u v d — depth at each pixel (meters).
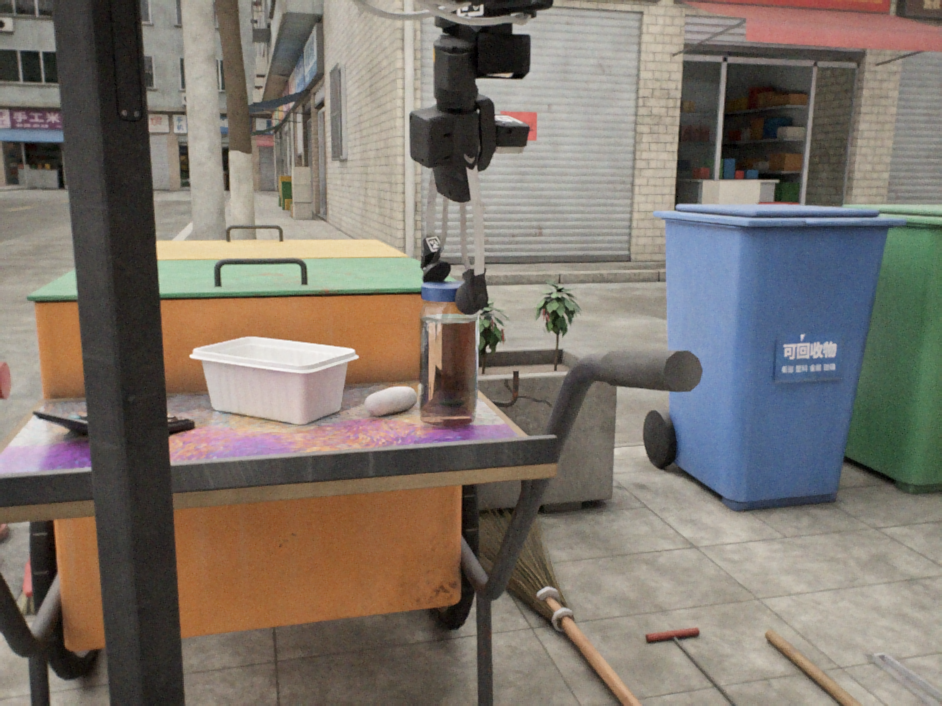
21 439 0.960
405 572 1.319
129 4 0.504
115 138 0.507
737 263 2.368
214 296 1.162
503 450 0.885
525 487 1.008
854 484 2.780
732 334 2.427
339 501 1.269
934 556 2.258
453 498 1.316
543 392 2.410
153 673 0.577
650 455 2.947
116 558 0.558
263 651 1.768
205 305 1.165
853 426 2.905
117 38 0.501
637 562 2.196
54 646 1.461
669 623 1.899
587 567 2.164
